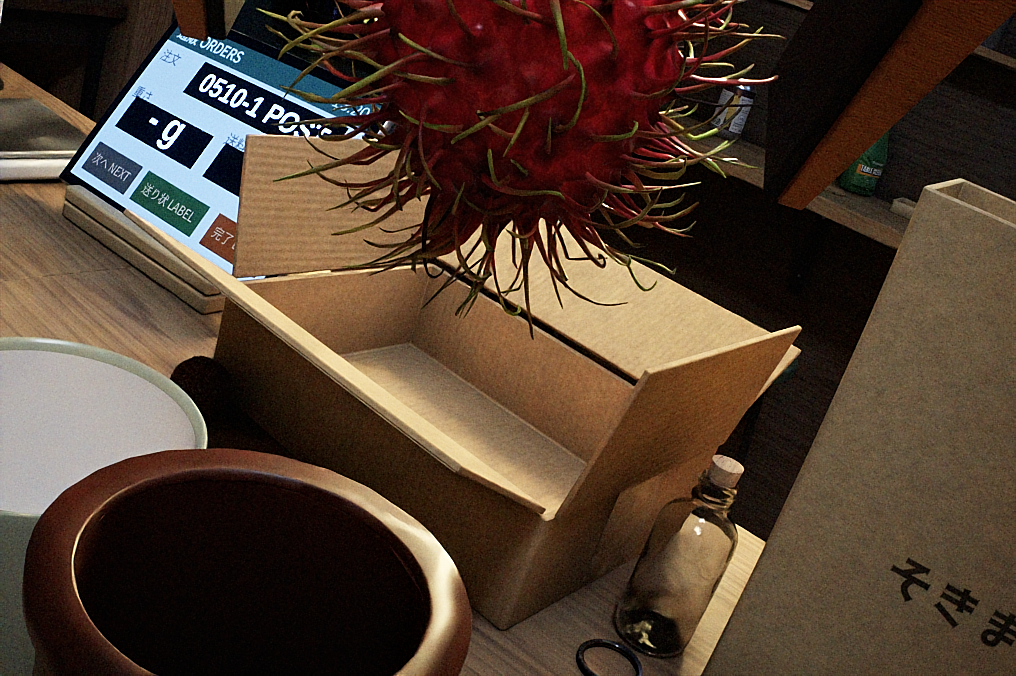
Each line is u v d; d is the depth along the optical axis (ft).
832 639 1.226
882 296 1.117
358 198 0.324
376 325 2.107
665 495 1.670
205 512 0.681
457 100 0.317
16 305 1.841
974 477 1.092
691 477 1.732
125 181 2.281
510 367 2.049
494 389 2.084
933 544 1.132
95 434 1.043
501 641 1.396
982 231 1.039
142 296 2.054
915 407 1.117
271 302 1.834
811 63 0.336
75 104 8.300
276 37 23.561
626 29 0.314
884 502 1.157
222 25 0.331
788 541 1.236
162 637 0.715
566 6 0.305
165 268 2.114
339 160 0.346
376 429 1.530
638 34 0.316
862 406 1.152
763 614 1.274
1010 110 5.427
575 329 1.974
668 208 6.879
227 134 2.232
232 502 0.688
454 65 0.314
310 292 1.902
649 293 2.038
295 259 1.854
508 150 0.300
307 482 0.691
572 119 0.304
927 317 1.091
